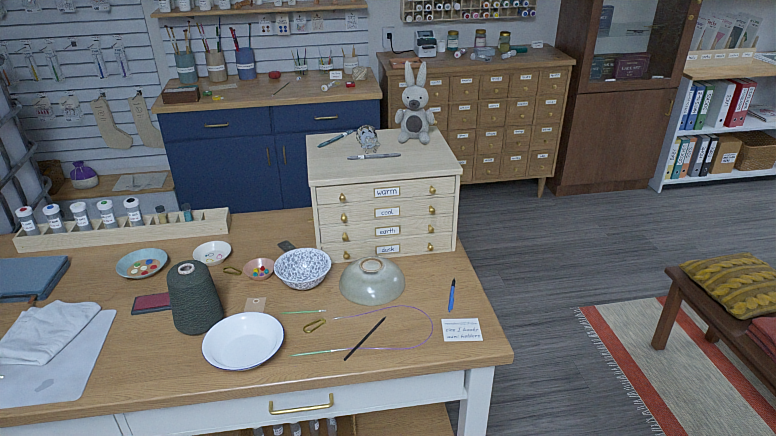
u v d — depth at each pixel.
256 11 2.852
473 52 3.246
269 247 1.584
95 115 3.152
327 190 1.386
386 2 3.147
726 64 3.382
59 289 1.427
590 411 2.139
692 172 3.654
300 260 1.475
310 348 1.232
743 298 1.926
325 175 1.383
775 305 1.916
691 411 2.123
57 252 1.576
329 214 1.425
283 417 1.263
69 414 1.101
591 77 3.435
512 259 3.025
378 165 1.429
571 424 2.088
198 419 1.223
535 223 3.346
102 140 3.300
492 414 2.135
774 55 3.566
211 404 1.204
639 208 3.483
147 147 3.367
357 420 1.859
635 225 3.309
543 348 2.437
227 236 1.637
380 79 3.289
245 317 1.270
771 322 1.845
